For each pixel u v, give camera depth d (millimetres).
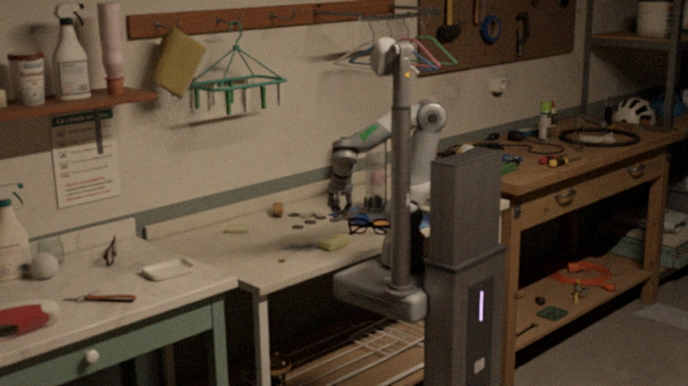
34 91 2276
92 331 2071
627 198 5131
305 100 3163
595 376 3620
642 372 3649
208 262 2569
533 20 4058
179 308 2283
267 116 3049
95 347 2122
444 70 3659
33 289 2298
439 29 3557
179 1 2710
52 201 2529
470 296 2323
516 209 3286
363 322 3424
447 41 3638
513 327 3433
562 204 3533
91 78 2546
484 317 2399
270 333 3253
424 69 2973
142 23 2609
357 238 2767
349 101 3326
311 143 3224
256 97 2998
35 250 2496
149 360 2880
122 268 2444
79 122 2537
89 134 2567
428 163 2423
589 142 3799
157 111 2726
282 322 3287
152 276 2332
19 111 2195
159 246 2626
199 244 2732
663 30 4267
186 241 2763
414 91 3586
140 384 2787
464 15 3687
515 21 3957
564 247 4633
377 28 3362
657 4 4233
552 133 4050
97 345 2125
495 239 2404
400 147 2208
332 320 3485
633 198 5187
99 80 2565
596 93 4648
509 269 3341
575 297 3904
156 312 2194
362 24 3300
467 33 3724
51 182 2516
